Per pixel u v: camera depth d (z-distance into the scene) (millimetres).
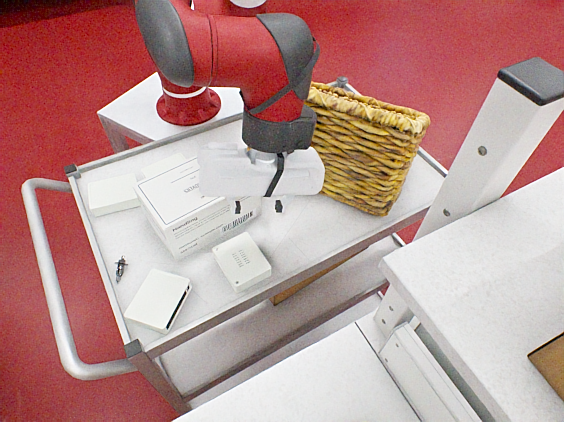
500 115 298
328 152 767
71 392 1375
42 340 1484
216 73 465
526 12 3334
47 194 1925
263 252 776
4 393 1366
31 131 2203
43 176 1997
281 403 562
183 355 974
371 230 819
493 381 264
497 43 2991
